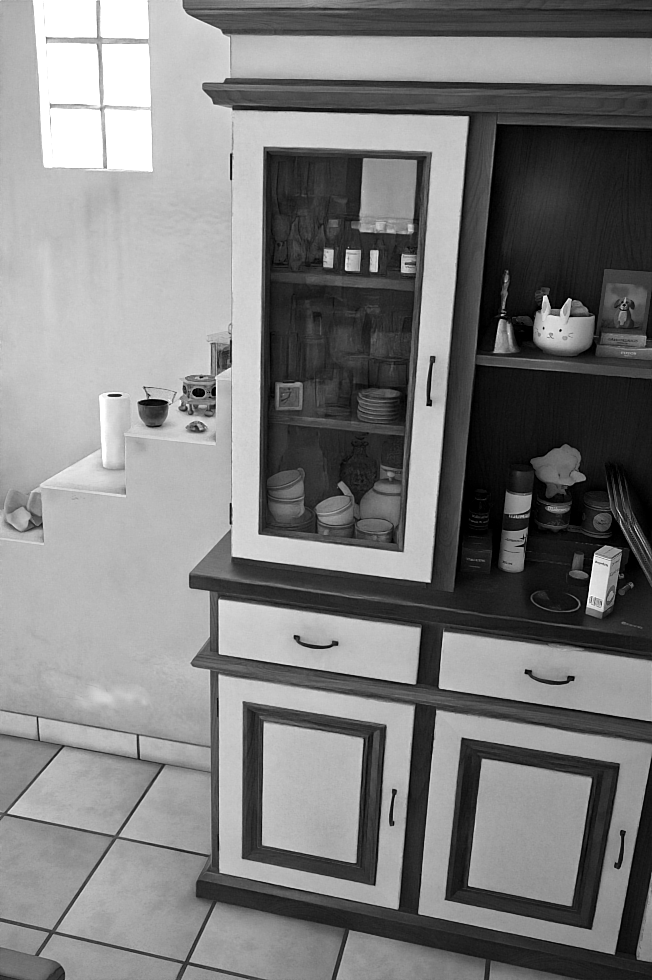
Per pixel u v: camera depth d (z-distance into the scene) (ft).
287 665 6.617
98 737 9.145
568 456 6.628
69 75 9.853
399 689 6.400
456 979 6.757
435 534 6.162
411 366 5.771
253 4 5.147
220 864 7.317
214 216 9.777
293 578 6.386
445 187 5.379
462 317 5.664
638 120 5.095
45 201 10.165
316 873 7.100
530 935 6.834
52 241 10.298
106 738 9.125
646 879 6.526
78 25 9.662
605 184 6.423
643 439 6.924
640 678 5.972
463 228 5.495
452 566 6.212
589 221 6.524
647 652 5.804
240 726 6.839
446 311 5.607
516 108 5.131
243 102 5.465
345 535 6.579
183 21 9.215
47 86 9.942
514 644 6.104
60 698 9.140
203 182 9.688
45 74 9.878
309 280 5.919
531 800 6.470
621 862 6.326
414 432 5.901
